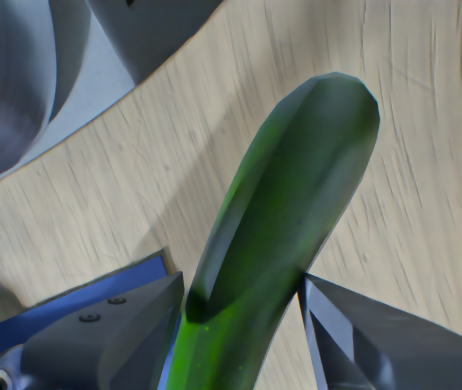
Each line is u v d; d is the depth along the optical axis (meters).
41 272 0.269
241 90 0.216
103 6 0.536
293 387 0.233
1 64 0.559
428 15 0.196
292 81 0.209
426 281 0.206
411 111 0.199
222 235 0.127
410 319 0.088
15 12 0.564
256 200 0.119
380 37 0.199
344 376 0.111
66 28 0.703
